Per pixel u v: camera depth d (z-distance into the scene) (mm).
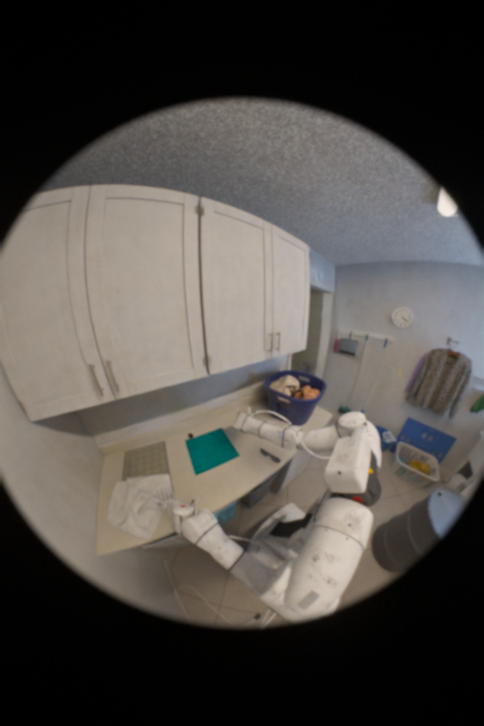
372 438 269
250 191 510
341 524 122
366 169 209
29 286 147
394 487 811
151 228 308
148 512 391
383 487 867
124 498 421
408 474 856
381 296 1207
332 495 219
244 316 620
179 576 395
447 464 589
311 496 1026
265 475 620
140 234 298
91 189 142
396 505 638
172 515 327
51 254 162
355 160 189
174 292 428
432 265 618
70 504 214
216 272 486
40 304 186
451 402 581
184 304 461
